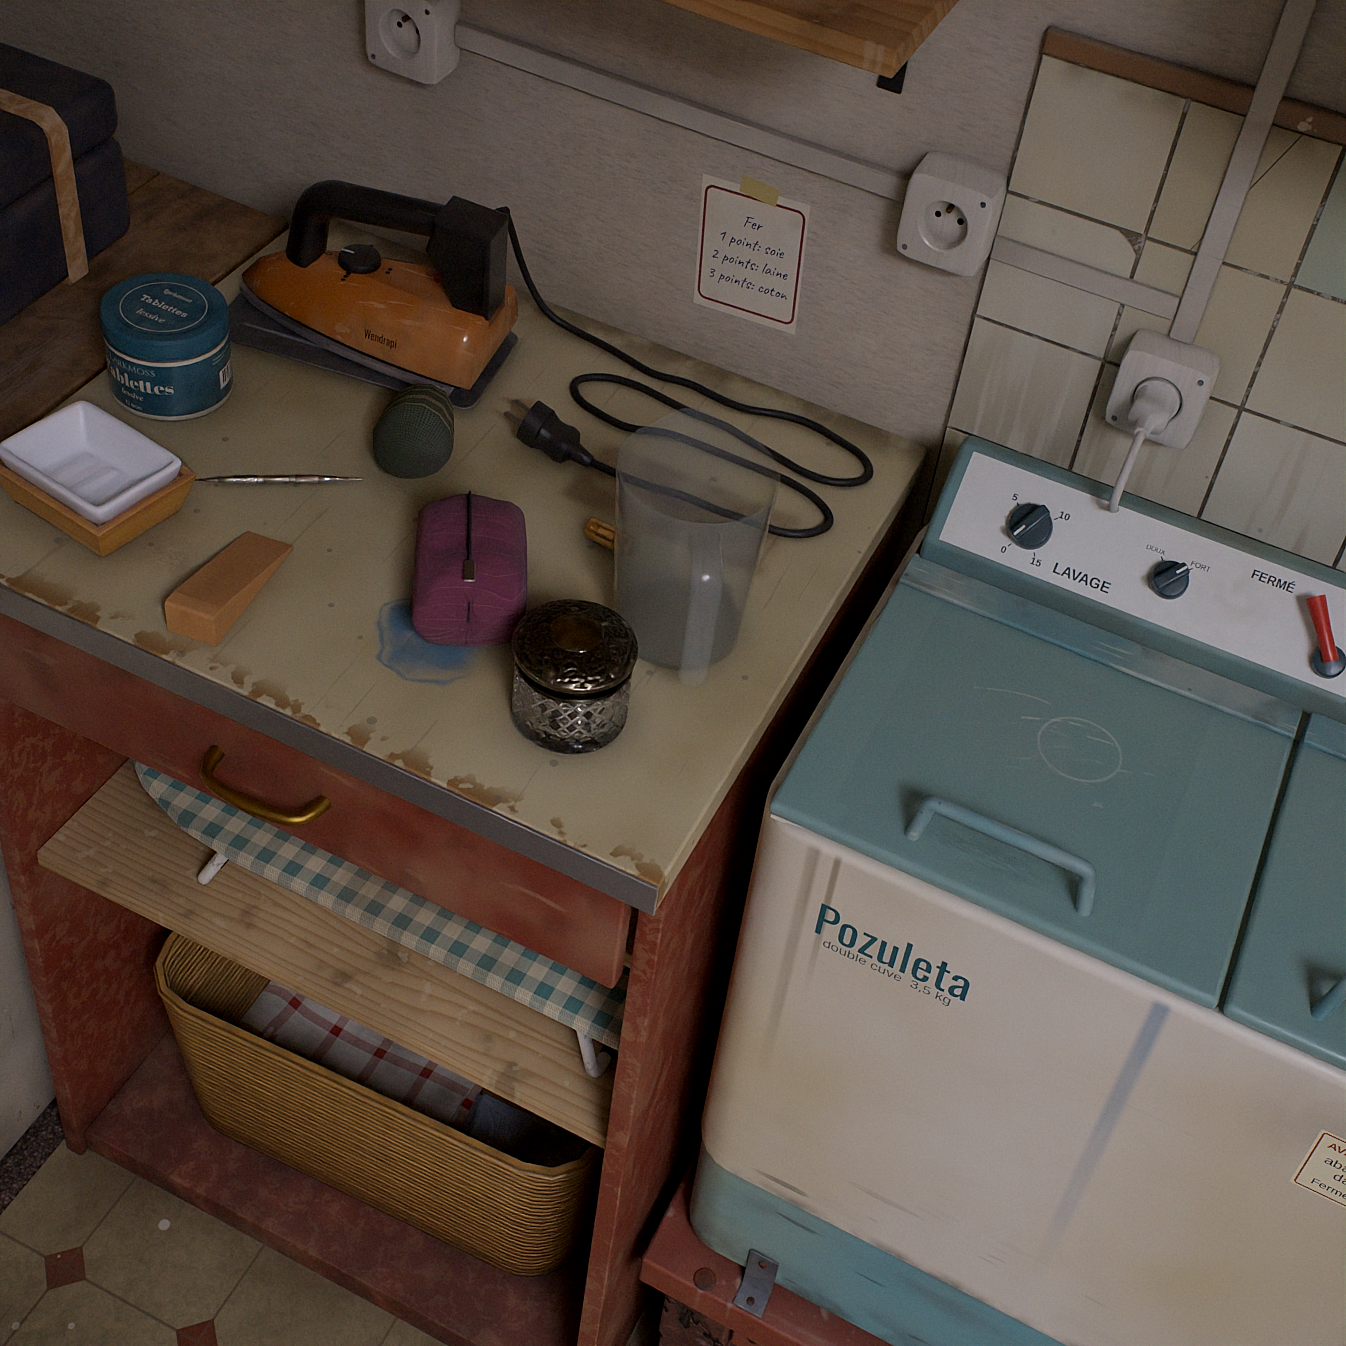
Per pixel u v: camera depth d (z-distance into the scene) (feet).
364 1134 5.842
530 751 4.120
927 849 3.962
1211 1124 3.964
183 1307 6.039
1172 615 4.531
